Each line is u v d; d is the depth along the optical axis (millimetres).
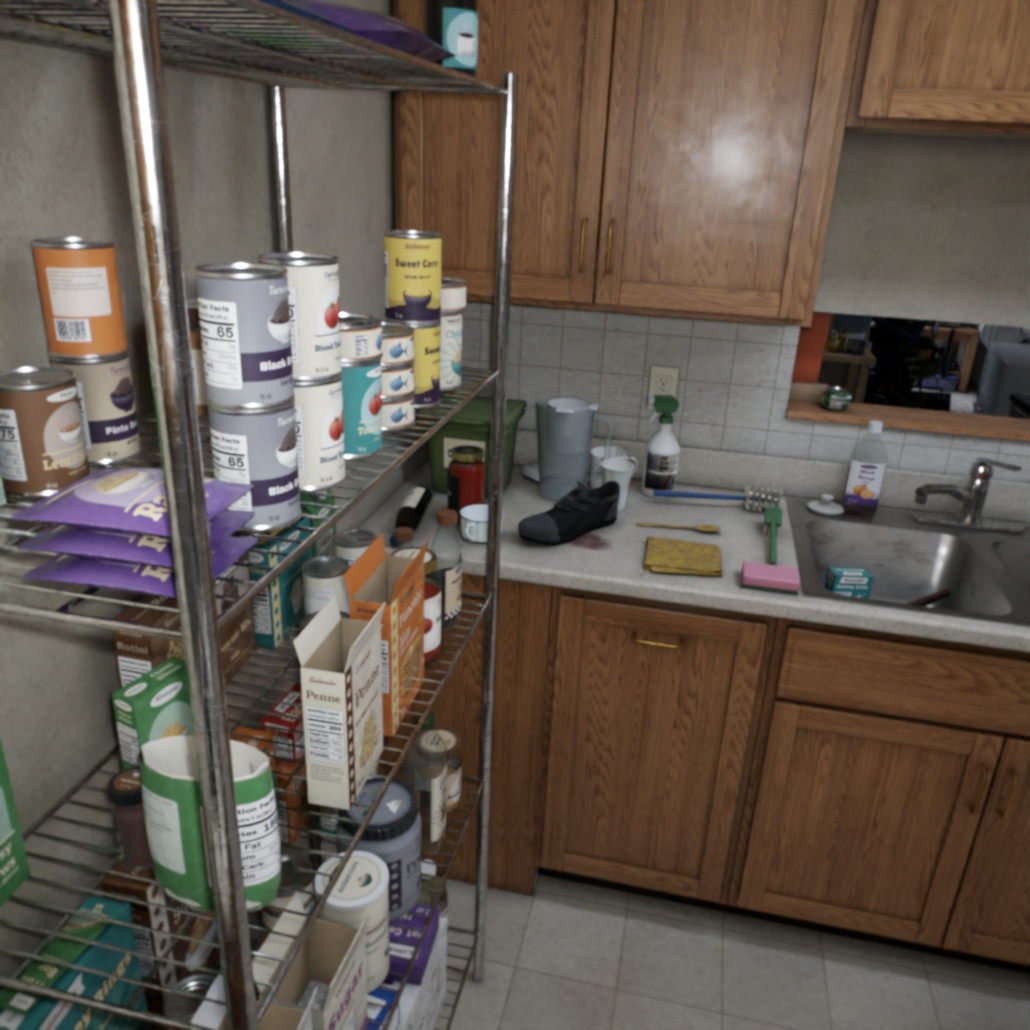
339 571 1386
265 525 779
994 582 1810
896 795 1813
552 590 1829
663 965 1984
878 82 1602
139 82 467
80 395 888
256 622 1354
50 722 1030
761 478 2234
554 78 1726
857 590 1985
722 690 1813
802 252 1735
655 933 2065
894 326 5137
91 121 975
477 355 2294
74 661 1059
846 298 2054
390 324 1102
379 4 1699
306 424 848
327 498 1510
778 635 1754
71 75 937
